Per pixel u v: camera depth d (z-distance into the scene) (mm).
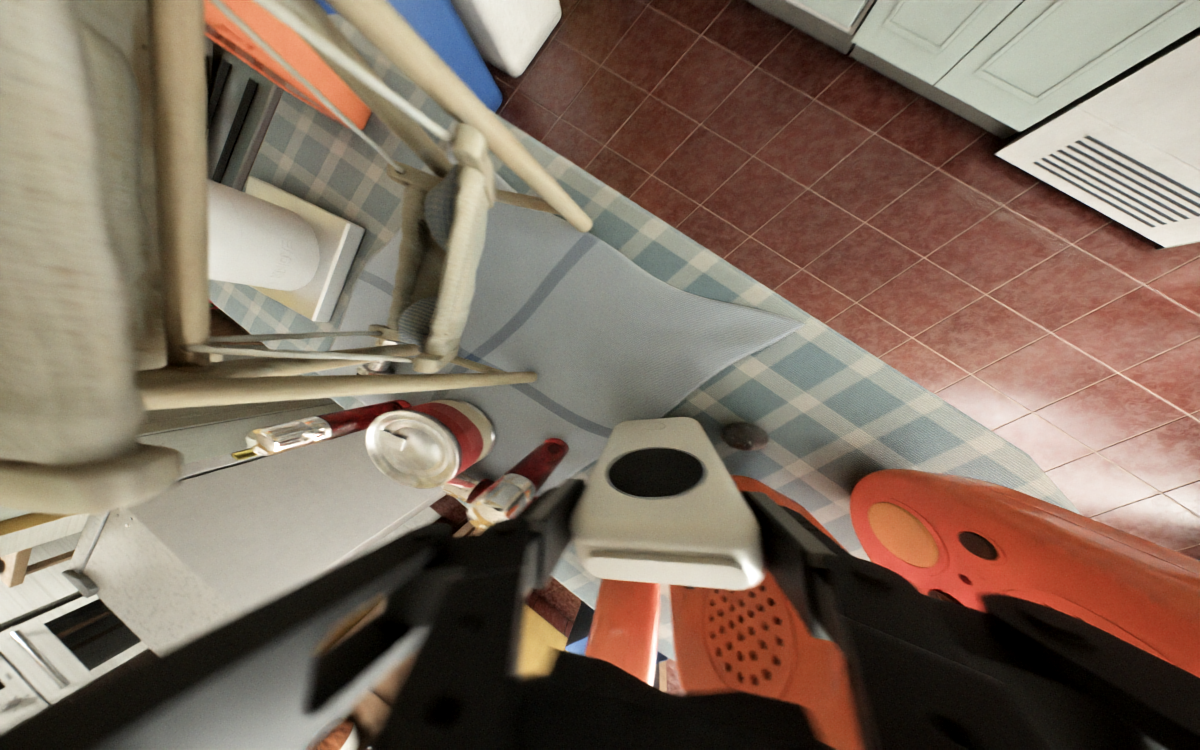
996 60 575
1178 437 738
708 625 96
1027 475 137
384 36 65
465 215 102
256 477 573
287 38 124
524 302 182
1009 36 541
